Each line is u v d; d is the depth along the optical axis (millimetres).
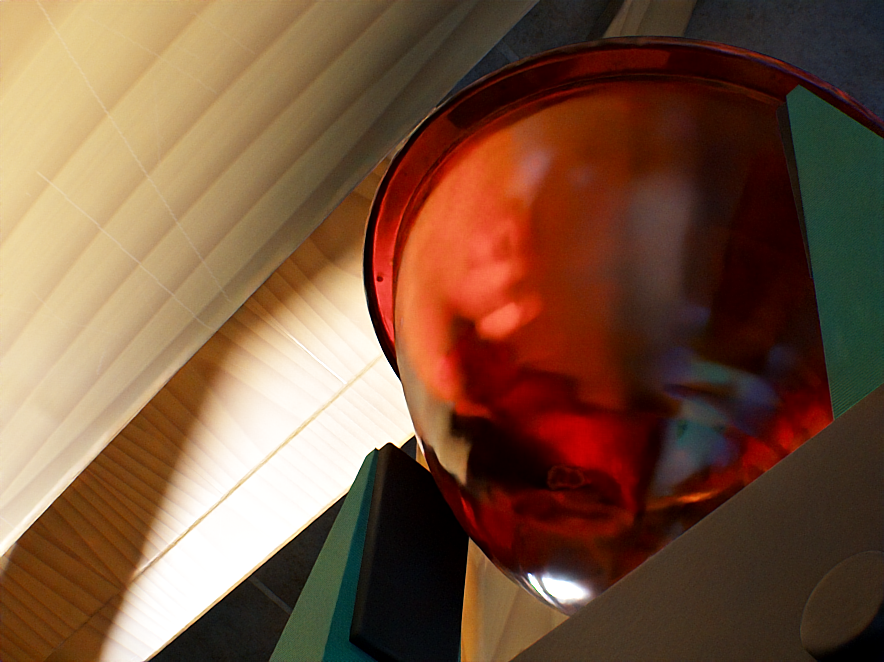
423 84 273
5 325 312
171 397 678
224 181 289
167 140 287
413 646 178
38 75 285
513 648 480
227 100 281
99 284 304
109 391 315
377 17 269
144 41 278
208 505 701
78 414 319
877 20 1008
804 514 92
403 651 176
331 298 641
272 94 279
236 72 278
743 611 90
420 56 271
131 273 301
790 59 1030
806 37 1022
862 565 82
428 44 270
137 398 315
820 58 1026
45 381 317
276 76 277
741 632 89
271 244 293
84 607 744
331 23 271
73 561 731
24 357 315
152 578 728
